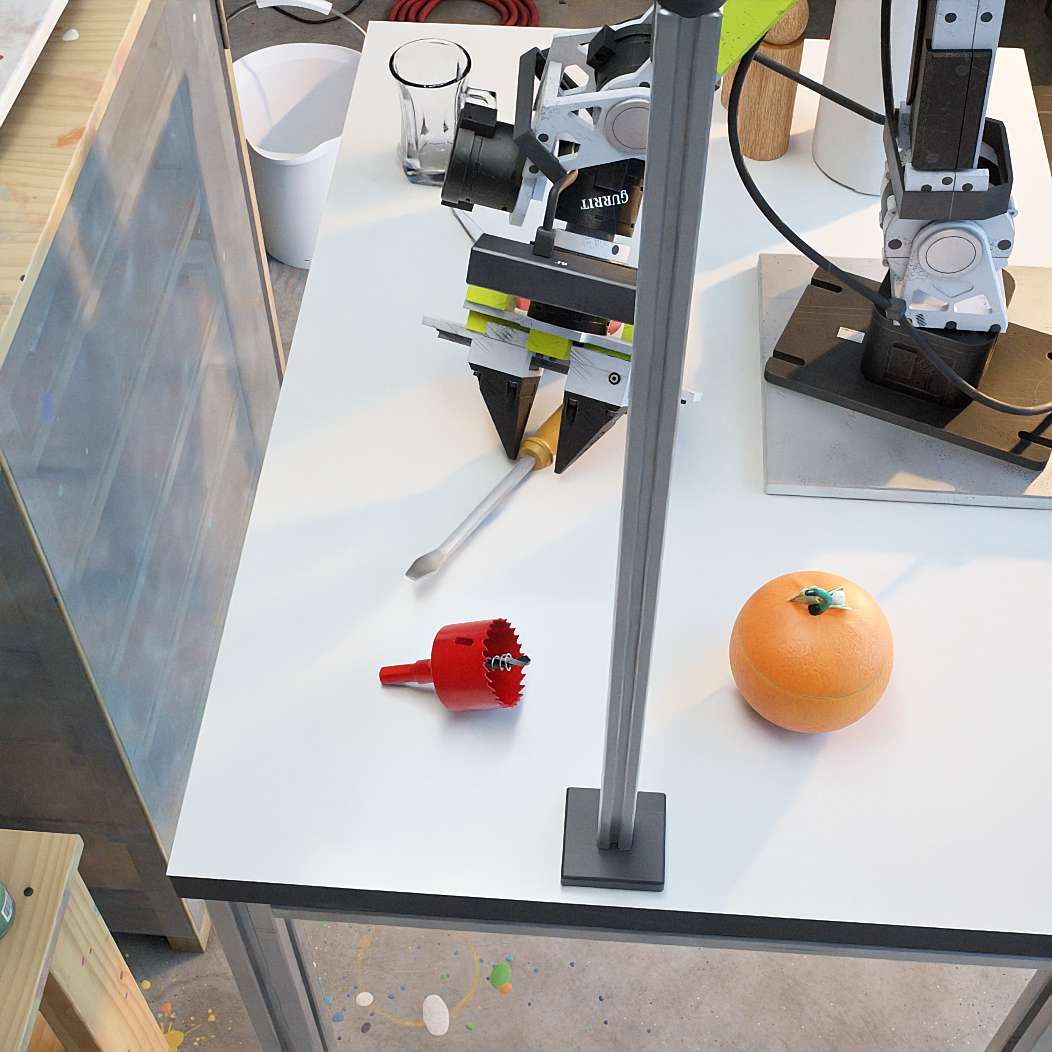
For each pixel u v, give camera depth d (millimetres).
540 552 1052
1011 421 1093
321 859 909
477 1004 1709
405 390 1146
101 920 1393
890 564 1044
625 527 664
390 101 1366
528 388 1078
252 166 2305
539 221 1265
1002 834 918
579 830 908
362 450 1110
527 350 1052
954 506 1076
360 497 1082
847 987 1720
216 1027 1693
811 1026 1692
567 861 895
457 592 1031
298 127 2480
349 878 902
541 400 1140
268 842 916
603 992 1717
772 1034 1687
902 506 1076
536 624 1014
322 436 1118
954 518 1069
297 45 2390
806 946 939
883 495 1073
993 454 1084
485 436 1118
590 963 1738
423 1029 1691
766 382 1131
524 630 1011
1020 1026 1081
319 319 1194
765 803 932
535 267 968
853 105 1047
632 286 962
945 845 914
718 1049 1676
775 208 1275
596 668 993
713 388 1147
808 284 1182
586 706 975
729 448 1110
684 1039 1684
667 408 604
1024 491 1066
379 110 1358
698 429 1121
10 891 1257
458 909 910
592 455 1106
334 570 1042
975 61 894
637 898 894
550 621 1016
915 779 942
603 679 987
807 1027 1691
